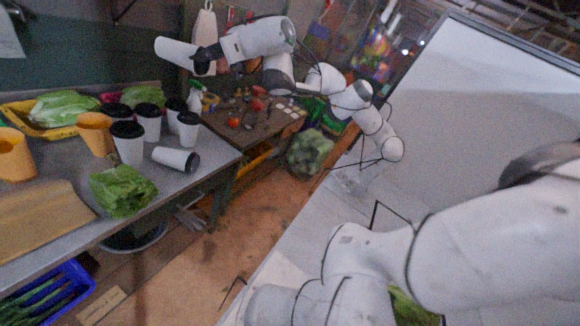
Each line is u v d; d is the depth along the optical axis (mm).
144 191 564
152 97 877
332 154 2982
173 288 1105
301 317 399
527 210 190
